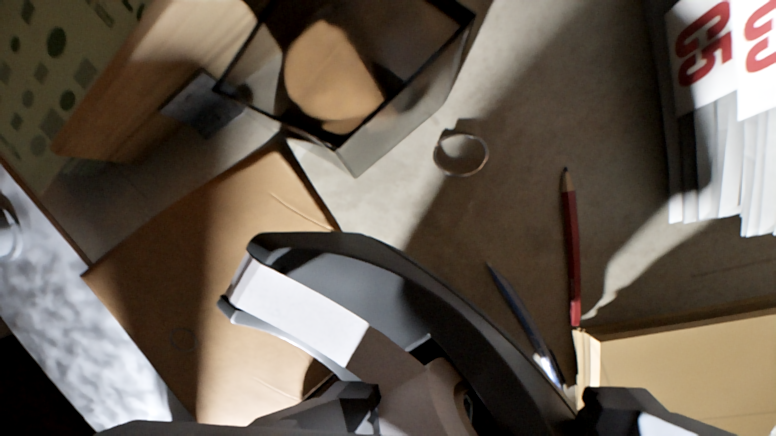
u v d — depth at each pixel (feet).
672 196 0.173
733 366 0.223
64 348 1.830
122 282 0.920
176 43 0.201
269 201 0.555
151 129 0.418
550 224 0.323
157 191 0.622
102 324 1.524
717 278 0.203
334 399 0.279
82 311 1.510
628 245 0.266
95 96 0.273
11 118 0.382
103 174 0.616
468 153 0.300
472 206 0.378
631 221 0.237
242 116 0.393
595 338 0.372
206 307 0.873
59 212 0.770
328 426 0.290
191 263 0.775
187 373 1.122
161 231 0.723
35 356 2.061
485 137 0.264
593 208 0.260
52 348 1.889
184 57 0.232
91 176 0.630
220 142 0.462
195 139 0.470
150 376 1.676
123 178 0.613
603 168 0.207
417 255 0.518
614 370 0.377
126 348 1.588
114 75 0.237
